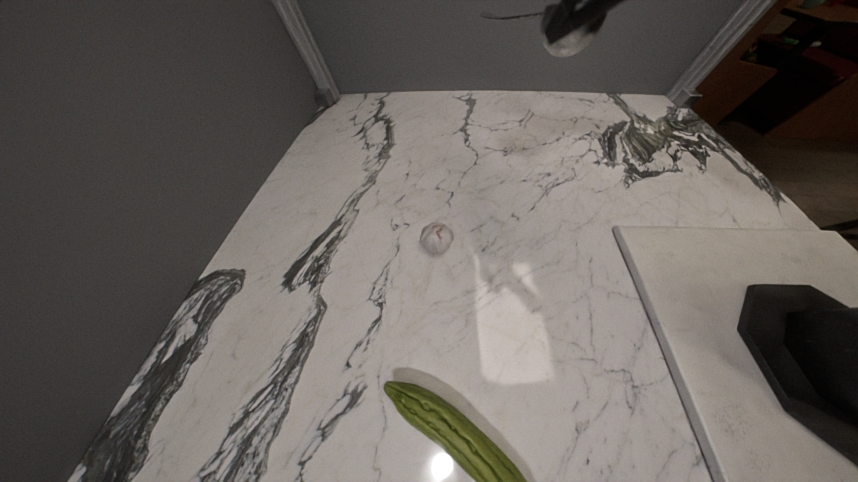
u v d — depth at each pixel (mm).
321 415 208
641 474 177
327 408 211
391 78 552
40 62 164
